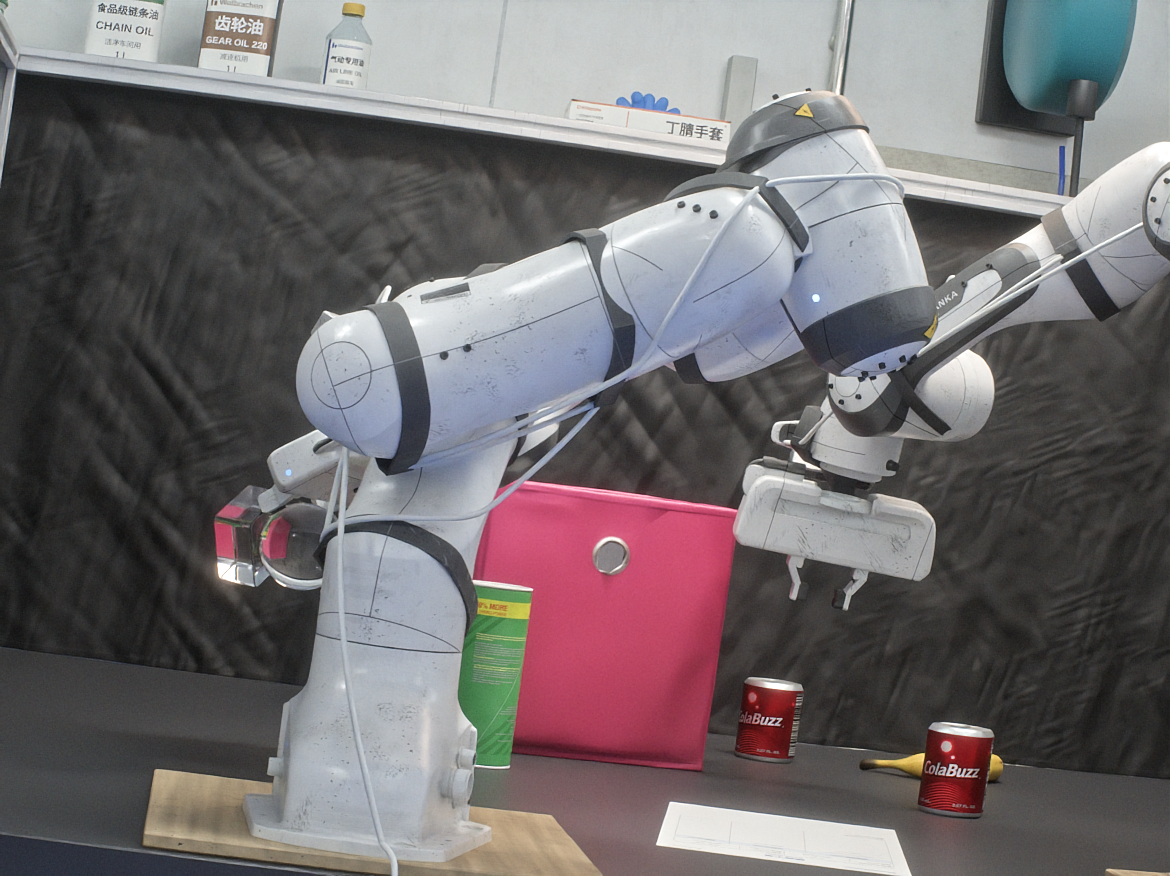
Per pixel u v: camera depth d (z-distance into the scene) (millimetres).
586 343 1812
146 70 2957
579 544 2612
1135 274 2285
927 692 3135
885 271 1824
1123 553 3171
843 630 3117
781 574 3108
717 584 2658
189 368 3002
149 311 2998
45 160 2975
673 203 1811
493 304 1827
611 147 3037
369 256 3029
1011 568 3150
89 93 2981
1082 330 3162
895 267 1828
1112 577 3168
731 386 3098
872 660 3129
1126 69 4011
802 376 3109
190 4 3813
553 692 2612
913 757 2851
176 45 3811
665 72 3911
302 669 3022
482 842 1882
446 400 1816
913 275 1838
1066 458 3160
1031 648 3158
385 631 1857
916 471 3135
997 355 3143
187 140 3001
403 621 1858
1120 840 2478
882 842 2260
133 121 2987
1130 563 3174
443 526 1882
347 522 1875
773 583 3106
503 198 3056
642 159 3079
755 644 3105
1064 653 3161
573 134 3037
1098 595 3164
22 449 2977
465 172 3045
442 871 1755
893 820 2438
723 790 2520
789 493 2546
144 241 2994
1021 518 3152
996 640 3149
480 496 1909
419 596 1861
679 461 3088
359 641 1860
